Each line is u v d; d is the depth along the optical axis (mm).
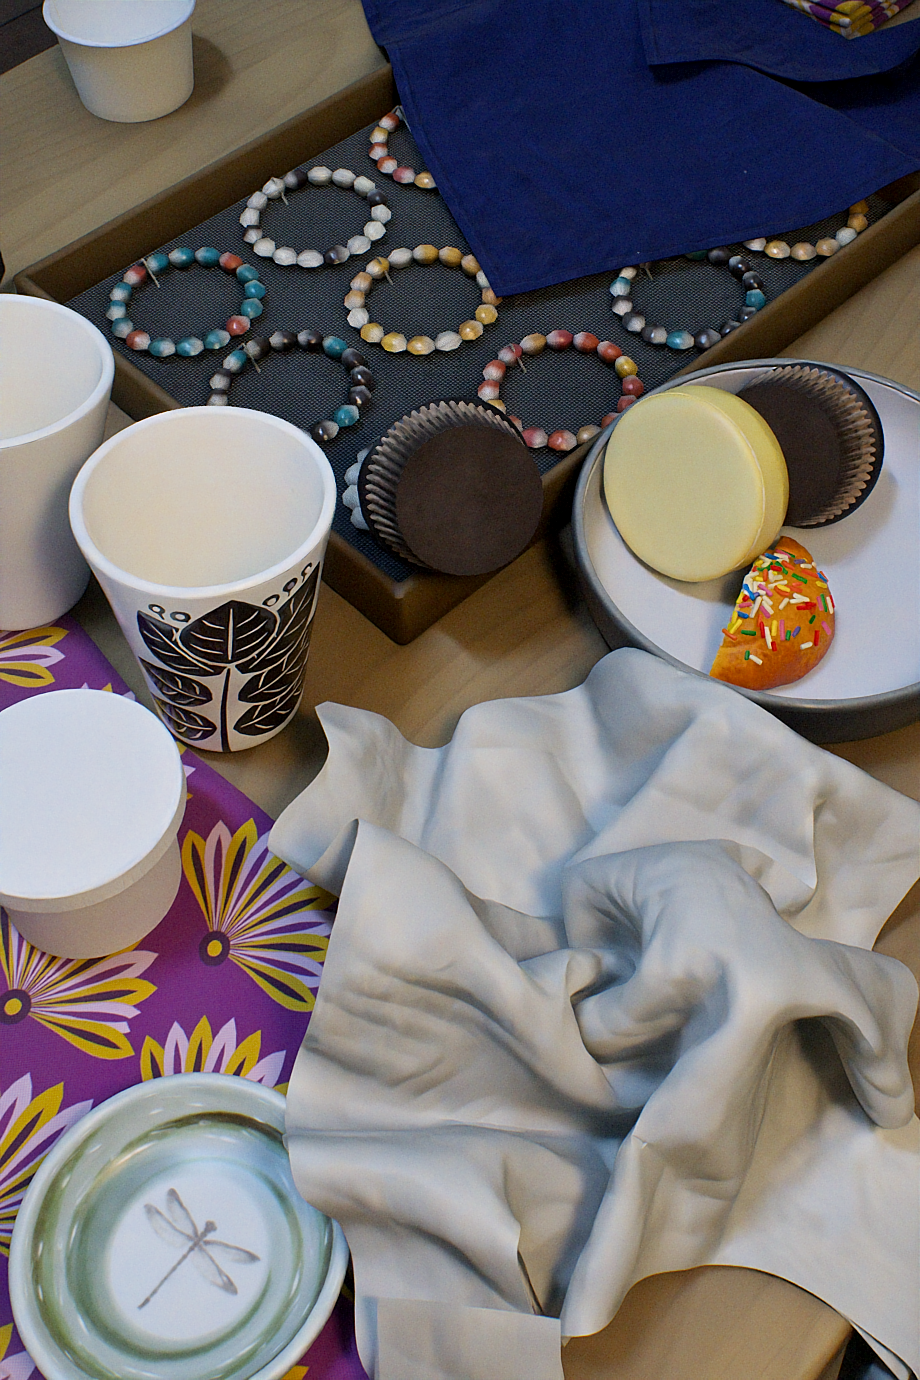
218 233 798
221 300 768
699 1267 506
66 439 583
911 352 759
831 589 663
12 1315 497
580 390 731
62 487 601
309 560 548
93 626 660
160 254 774
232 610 539
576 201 799
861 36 897
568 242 778
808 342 763
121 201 827
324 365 741
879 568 670
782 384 640
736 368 693
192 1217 507
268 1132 518
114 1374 475
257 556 619
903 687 590
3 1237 511
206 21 926
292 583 546
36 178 838
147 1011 558
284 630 569
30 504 596
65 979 565
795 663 623
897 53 887
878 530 682
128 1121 516
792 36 886
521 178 806
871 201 813
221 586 531
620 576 663
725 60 841
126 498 584
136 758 551
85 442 595
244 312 752
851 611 656
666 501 645
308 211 808
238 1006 559
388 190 818
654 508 649
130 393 715
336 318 760
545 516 678
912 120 866
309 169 829
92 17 881
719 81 842
